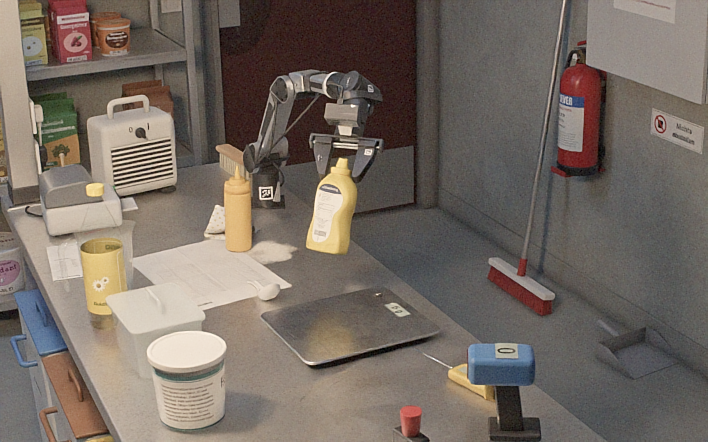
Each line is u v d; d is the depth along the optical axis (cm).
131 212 280.9
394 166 519.3
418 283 448.4
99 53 400.6
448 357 206.0
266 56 475.6
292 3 472.7
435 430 182.5
